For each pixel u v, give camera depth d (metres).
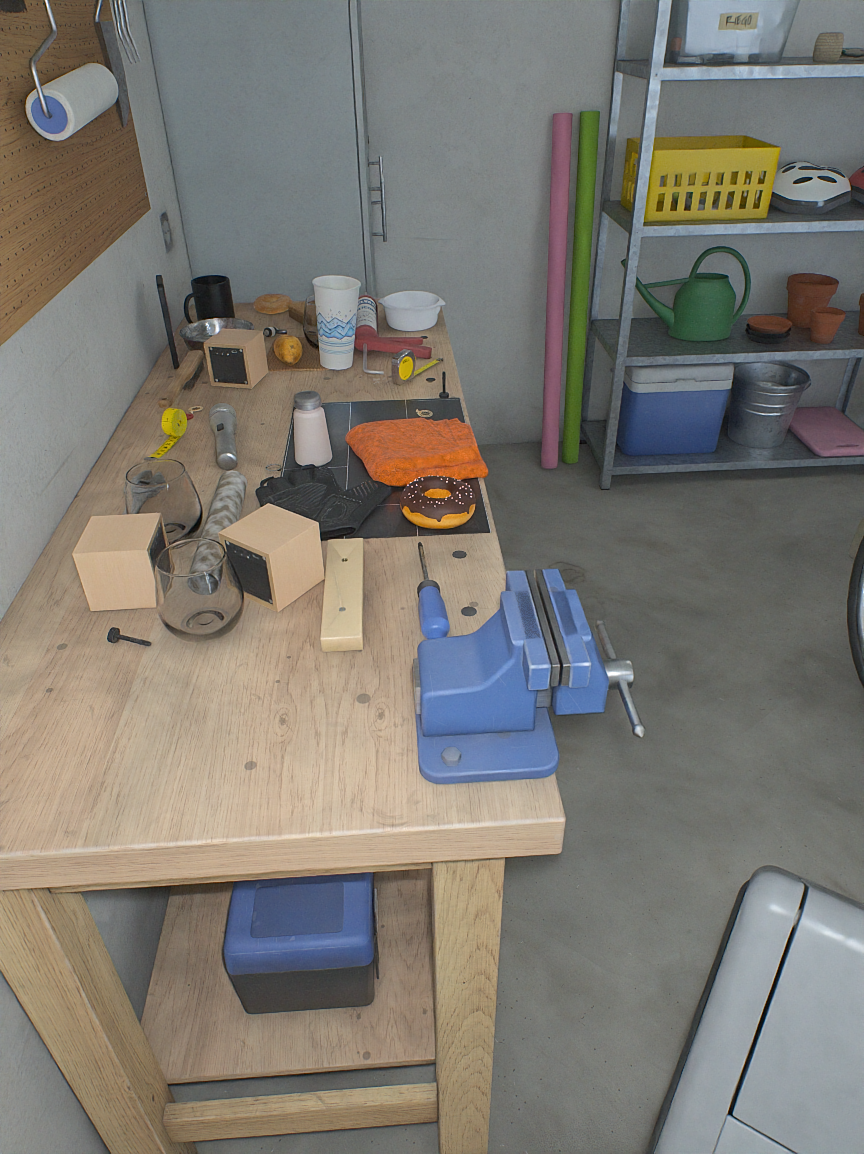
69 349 1.196
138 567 0.917
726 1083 0.683
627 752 1.950
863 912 0.684
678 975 1.501
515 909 1.615
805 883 0.771
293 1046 1.172
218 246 1.942
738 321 3.016
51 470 1.112
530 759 0.736
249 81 1.754
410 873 1.404
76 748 0.773
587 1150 1.273
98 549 0.906
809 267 3.006
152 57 1.718
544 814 0.703
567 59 2.576
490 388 3.195
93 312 1.302
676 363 2.745
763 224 2.503
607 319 3.054
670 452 3.034
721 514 2.853
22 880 0.696
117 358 1.407
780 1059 0.670
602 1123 1.304
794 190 2.578
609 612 2.400
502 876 0.799
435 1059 1.158
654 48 2.213
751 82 2.647
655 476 3.089
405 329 1.755
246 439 1.325
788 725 2.016
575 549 2.681
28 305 1.015
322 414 1.199
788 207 2.604
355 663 0.868
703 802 1.825
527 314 3.036
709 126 2.713
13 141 0.996
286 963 1.125
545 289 2.987
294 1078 1.364
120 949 1.283
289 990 1.169
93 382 1.287
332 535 1.072
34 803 0.719
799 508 2.880
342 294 1.479
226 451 1.223
